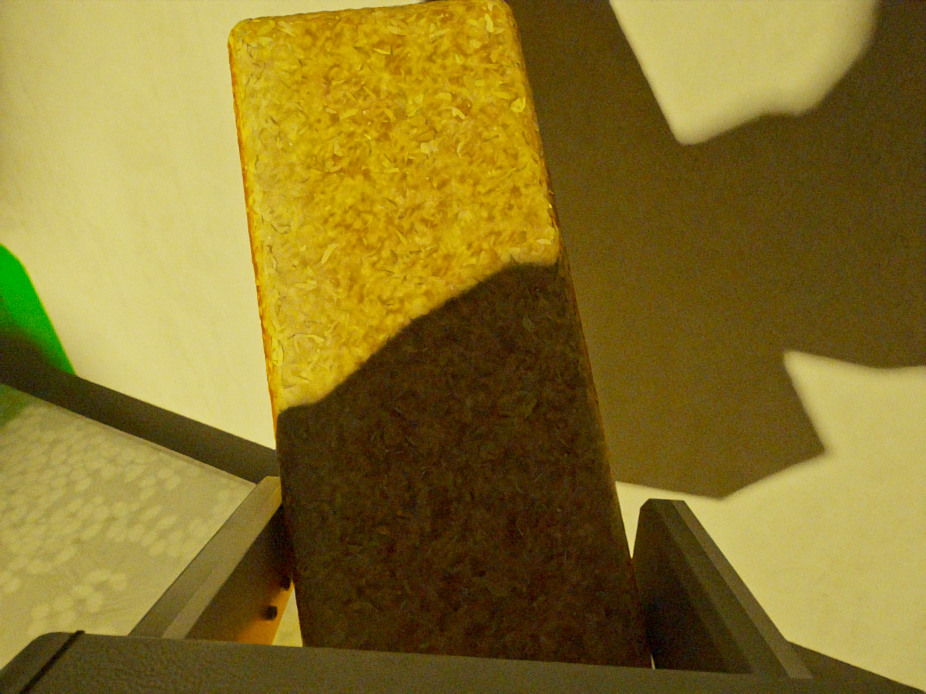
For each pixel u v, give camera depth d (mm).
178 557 310
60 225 329
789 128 170
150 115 258
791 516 251
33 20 252
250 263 288
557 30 178
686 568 99
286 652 61
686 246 201
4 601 289
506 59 124
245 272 293
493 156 120
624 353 236
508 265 117
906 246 176
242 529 104
